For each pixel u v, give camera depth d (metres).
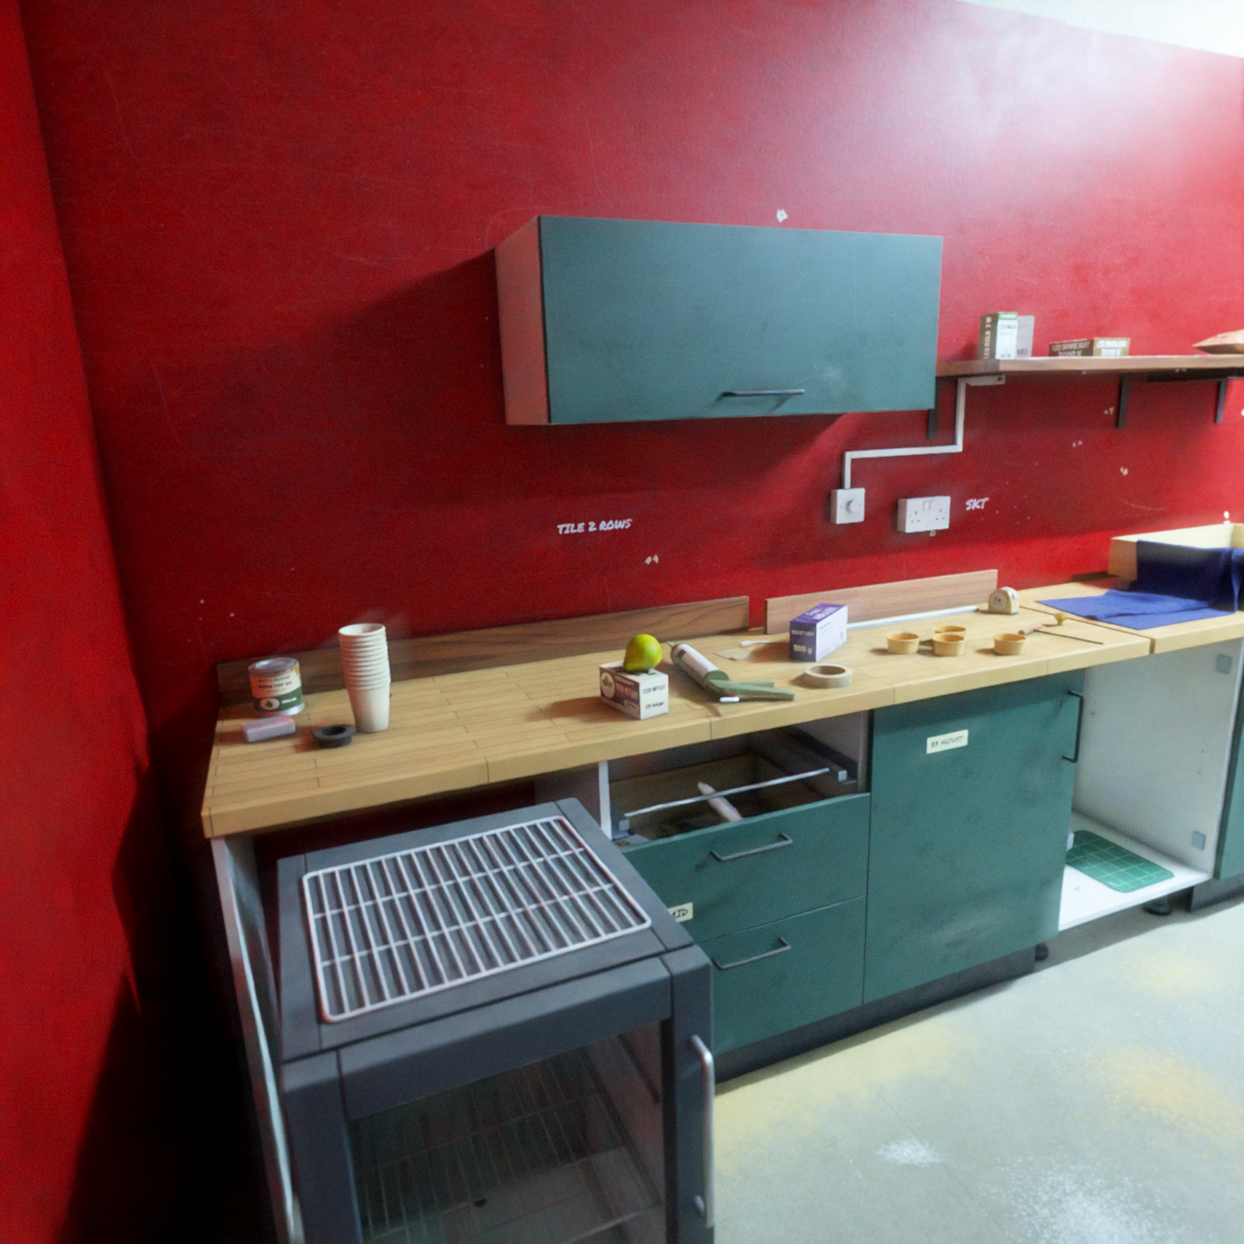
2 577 0.951
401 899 1.157
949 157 2.134
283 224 1.610
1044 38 2.167
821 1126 1.760
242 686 1.735
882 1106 1.804
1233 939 2.313
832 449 2.183
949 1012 2.075
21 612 1.001
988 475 2.400
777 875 1.730
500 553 1.906
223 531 1.682
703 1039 1.023
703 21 1.830
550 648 1.977
